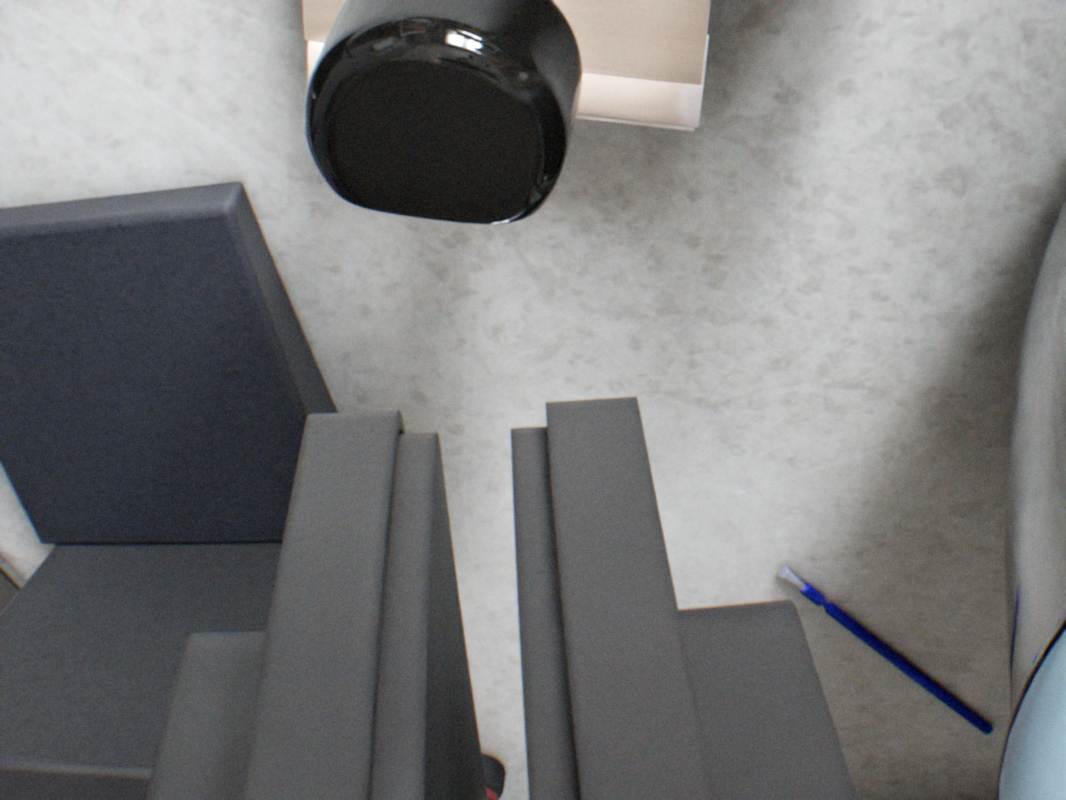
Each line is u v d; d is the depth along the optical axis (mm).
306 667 62
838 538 402
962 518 397
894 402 374
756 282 353
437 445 84
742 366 367
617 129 330
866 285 353
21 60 322
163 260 338
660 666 63
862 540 402
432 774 61
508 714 452
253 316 343
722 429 379
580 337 363
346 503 74
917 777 469
